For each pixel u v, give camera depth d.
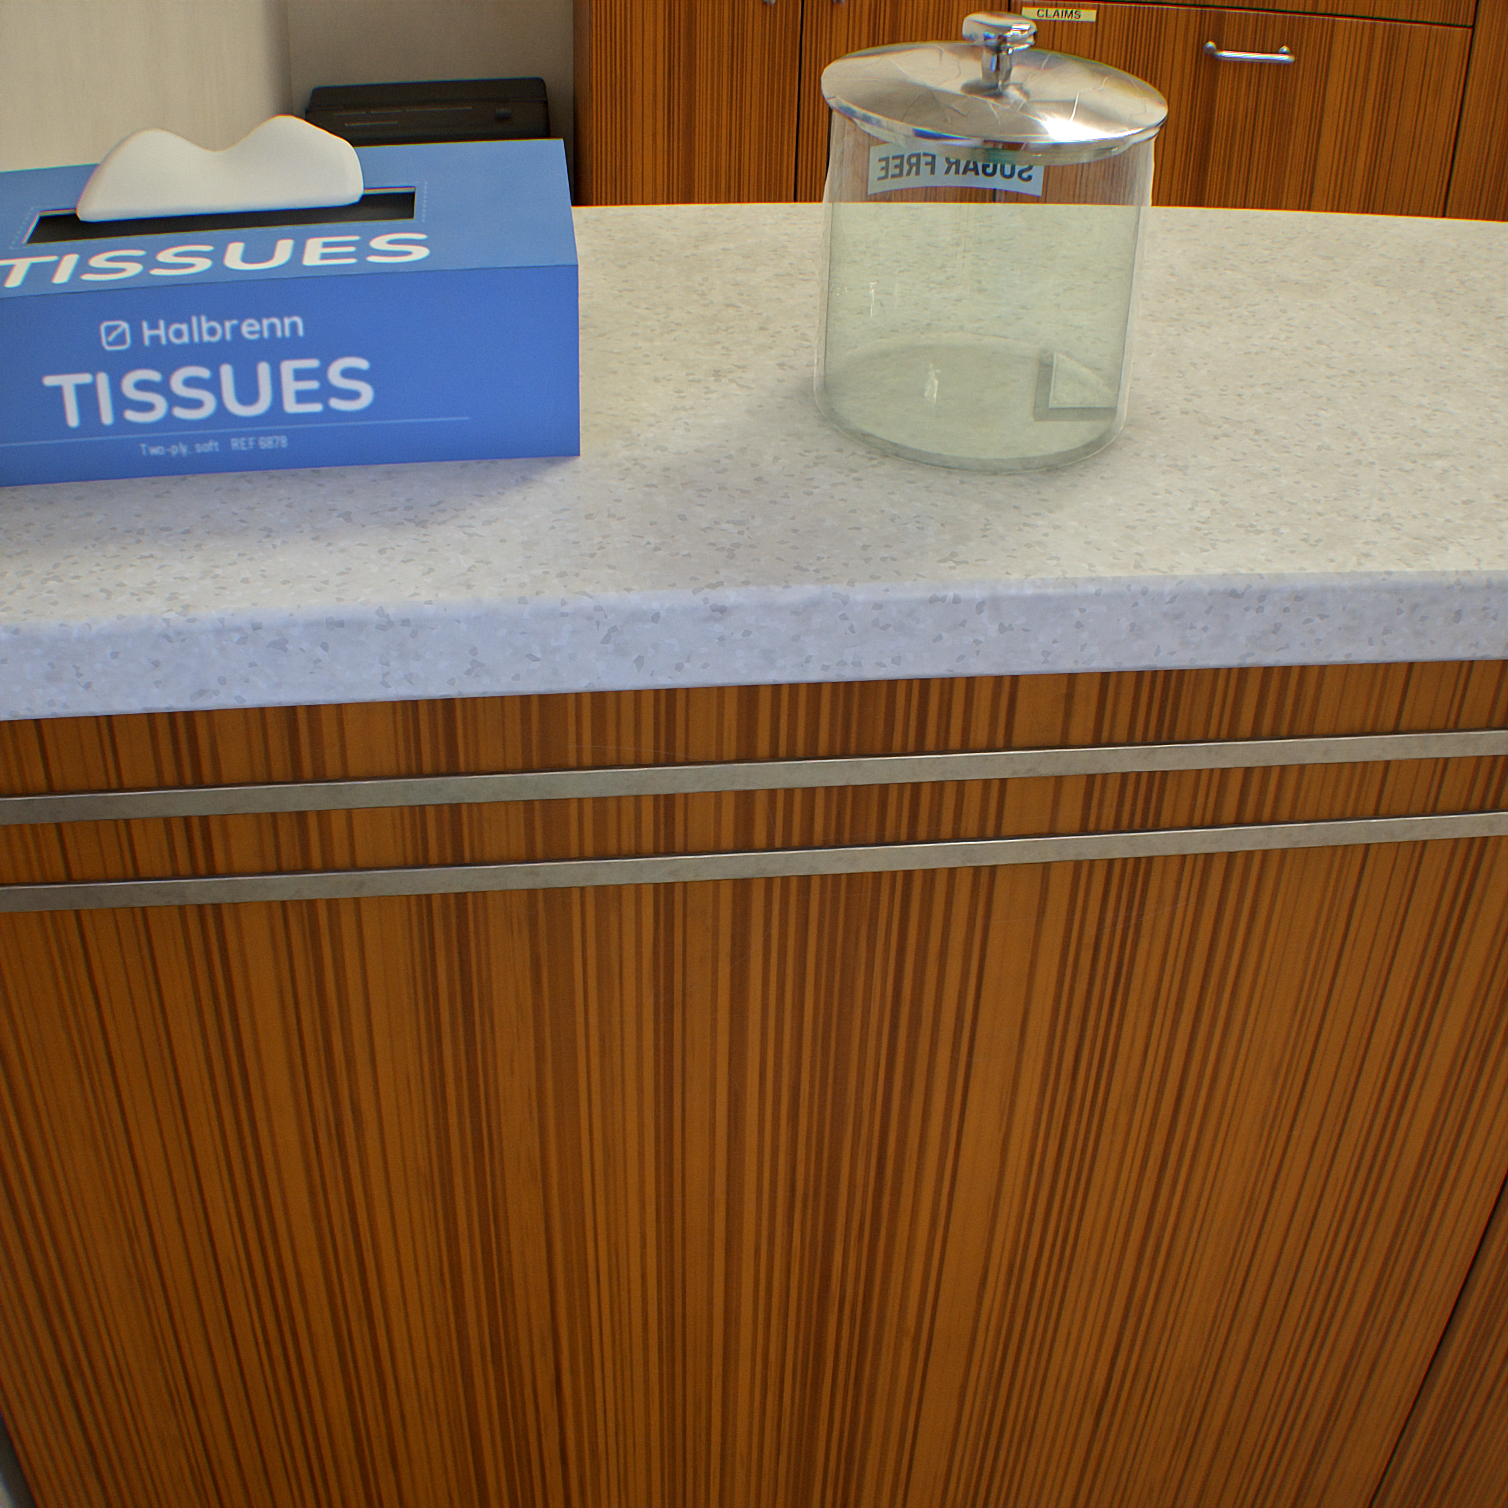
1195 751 0.752
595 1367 0.925
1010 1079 0.844
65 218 0.637
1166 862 0.785
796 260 0.729
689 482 0.586
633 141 2.375
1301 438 0.626
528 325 0.572
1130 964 0.814
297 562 0.545
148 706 0.534
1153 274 0.733
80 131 1.304
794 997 0.803
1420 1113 0.891
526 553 0.551
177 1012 0.772
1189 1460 1.032
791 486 0.586
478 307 0.567
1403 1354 1.002
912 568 0.550
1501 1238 0.956
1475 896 0.817
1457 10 2.367
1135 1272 0.930
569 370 0.582
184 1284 0.864
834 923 0.783
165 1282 0.862
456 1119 0.821
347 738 0.709
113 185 0.595
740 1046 0.815
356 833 0.733
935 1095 0.844
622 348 0.662
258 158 0.613
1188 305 0.710
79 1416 0.912
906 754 0.739
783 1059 0.822
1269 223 0.787
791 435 0.613
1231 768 0.762
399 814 0.730
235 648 0.527
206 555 0.548
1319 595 0.557
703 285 0.707
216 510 0.568
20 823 0.710
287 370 0.571
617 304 0.692
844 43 2.331
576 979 0.785
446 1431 0.943
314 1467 0.950
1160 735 0.749
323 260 0.564
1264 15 2.354
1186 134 2.440
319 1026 0.784
